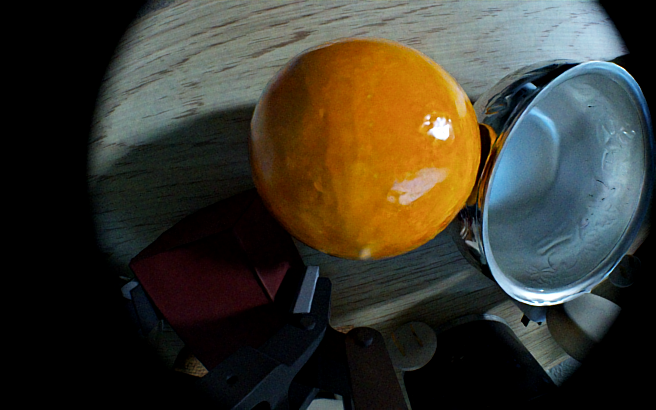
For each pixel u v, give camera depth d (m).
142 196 0.123
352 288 0.156
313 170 0.057
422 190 0.060
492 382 0.126
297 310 0.084
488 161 0.093
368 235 0.064
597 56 0.143
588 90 0.122
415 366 0.138
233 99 0.119
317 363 0.070
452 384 0.136
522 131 0.146
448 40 0.128
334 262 0.150
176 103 0.115
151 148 0.118
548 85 0.081
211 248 0.084
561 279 0.127
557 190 0.157
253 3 0.109
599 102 0.123
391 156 0.056
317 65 0.061
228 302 0.090
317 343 0.071
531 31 0.133
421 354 0.143
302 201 0.061
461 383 0.133
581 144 0.144
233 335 0.094
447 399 0.130
